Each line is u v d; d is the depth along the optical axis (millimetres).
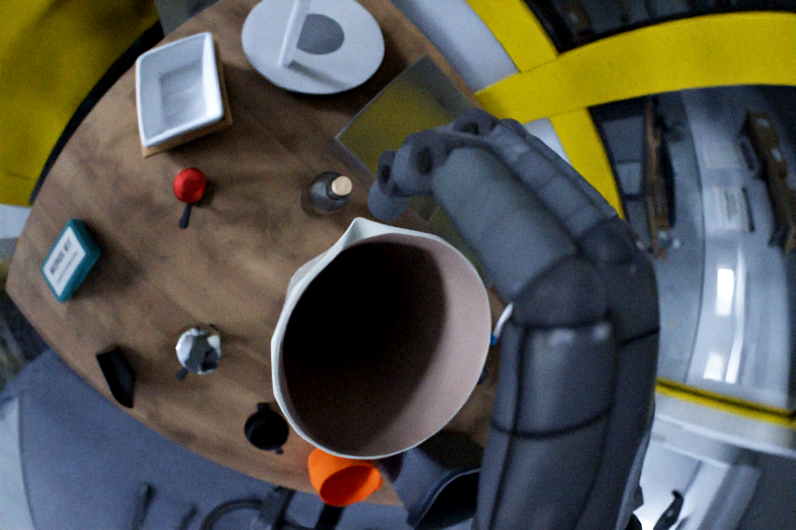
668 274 1279
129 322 192
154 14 371
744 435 352
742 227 835
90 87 332
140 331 200
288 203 279
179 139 182
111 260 178
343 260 225
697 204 1254
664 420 888
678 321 1074
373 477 315
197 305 236
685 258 1208
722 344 744
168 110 178
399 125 333
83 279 156
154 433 719
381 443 148
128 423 649
